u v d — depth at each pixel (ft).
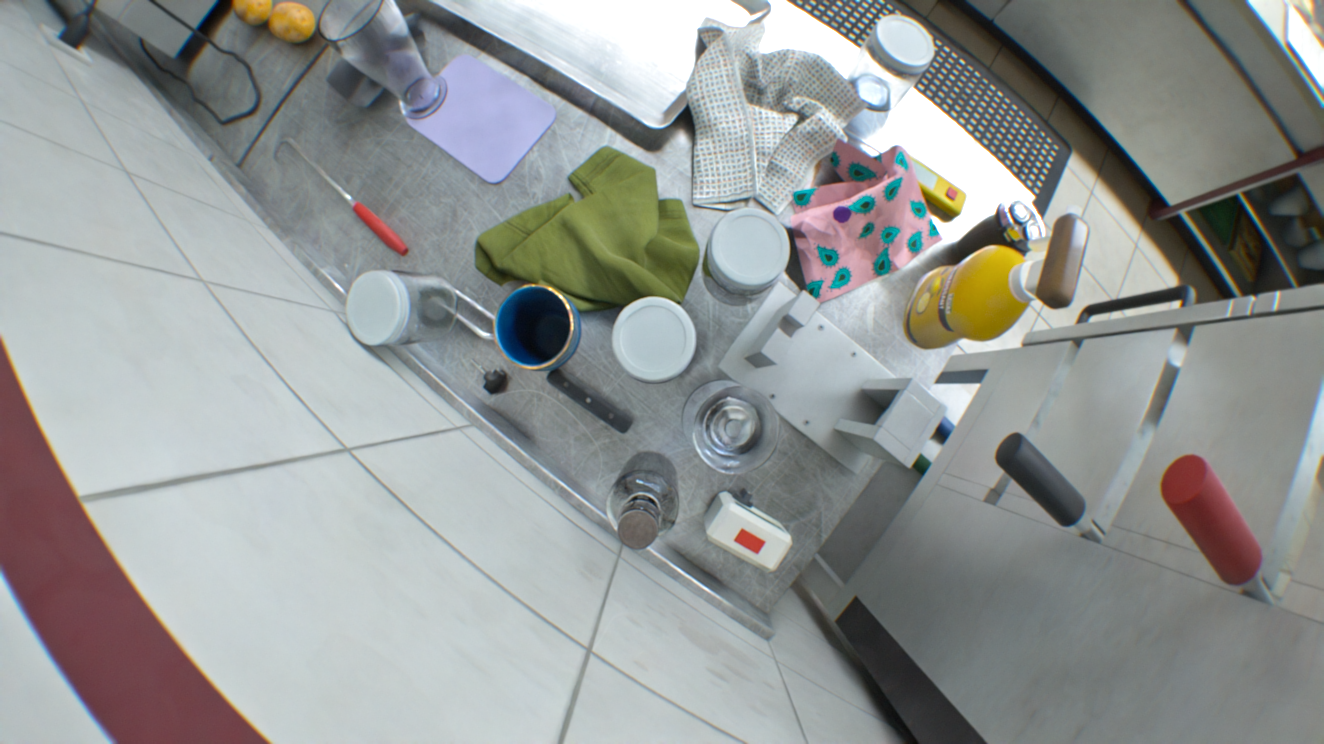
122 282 0.702
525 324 1.897
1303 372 0.716
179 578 0.411
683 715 0.959
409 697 0.552
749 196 1.948
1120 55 3.639
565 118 2.030
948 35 5.078
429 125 2.021
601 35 2.031
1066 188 5.019
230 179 1.830
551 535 1.426
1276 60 2.253
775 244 1.580
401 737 0.480
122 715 0.235
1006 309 1.357
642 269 1.868
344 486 0.878
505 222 1.953
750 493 1.876
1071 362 1.898
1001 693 1.148
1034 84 5.069
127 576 0.348
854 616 2.187
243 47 2.061
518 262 1.937
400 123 2.033
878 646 1.864
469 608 0.845
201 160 1.761
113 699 0.239
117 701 0.241
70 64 1.147
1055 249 1.136
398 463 1.135
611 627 1.151
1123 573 1.022
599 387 1.992
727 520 1.730
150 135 1.419
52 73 0.956
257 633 0.449
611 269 1.863
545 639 0.922
